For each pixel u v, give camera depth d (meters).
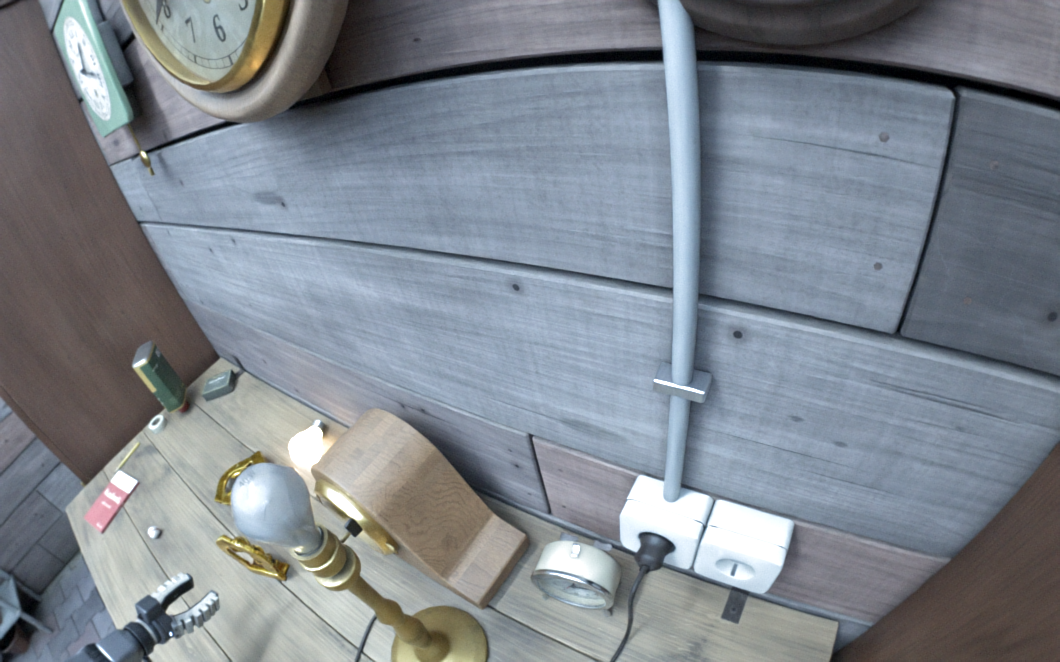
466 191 0.354
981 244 0.175
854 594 0.407
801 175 0.217
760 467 0.370
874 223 0.207
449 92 0.301
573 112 0.267
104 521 0.774
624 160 0.271
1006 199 0.154
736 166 0.235
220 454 0.889
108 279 0.897
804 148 0.207
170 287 1.043
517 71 0.271
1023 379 0.193
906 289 0.216
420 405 0.639
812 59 0.229
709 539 0.397
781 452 0.347
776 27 0.162
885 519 0.322
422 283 0.460
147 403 1.036
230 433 0.939
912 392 0.248
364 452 0.555
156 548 0.718
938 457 0.259
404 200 0.396
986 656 0.184
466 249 0.396
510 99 0.283
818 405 0.300
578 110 0.265
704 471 0.414
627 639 0.500
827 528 0.375
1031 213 0.148
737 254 0.269
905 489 0.293
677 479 0.409
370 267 0.491
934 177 0.174
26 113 0.633
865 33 0.155
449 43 0.276
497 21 0.251
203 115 0.485
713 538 0.396
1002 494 0.237
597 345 0.386
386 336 0.568
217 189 0.581
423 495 0.560
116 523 0.776
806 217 0.229
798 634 0.453
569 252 0.340
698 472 0.419
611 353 0.383
